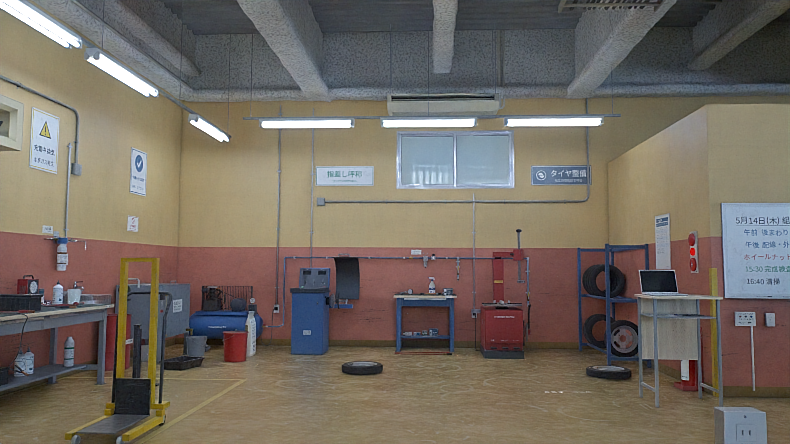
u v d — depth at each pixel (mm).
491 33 9563
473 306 9370
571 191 9434
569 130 9505
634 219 8182
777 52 9291
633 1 5811
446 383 6447
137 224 8367
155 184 8916
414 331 9407
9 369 5301
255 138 9771
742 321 5856
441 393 5929
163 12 8644
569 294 9320
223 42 9795
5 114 5627
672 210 6895
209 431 4512
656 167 7385
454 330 9375
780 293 5869
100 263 7430
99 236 7411
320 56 9501
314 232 9608
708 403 5547
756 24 7592
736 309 5889
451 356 8433
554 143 9503
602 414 5105
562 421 4863
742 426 1147
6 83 5785
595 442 4278
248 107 9815
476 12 8843
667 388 6238
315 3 8571
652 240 7516
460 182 9571
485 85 9397
